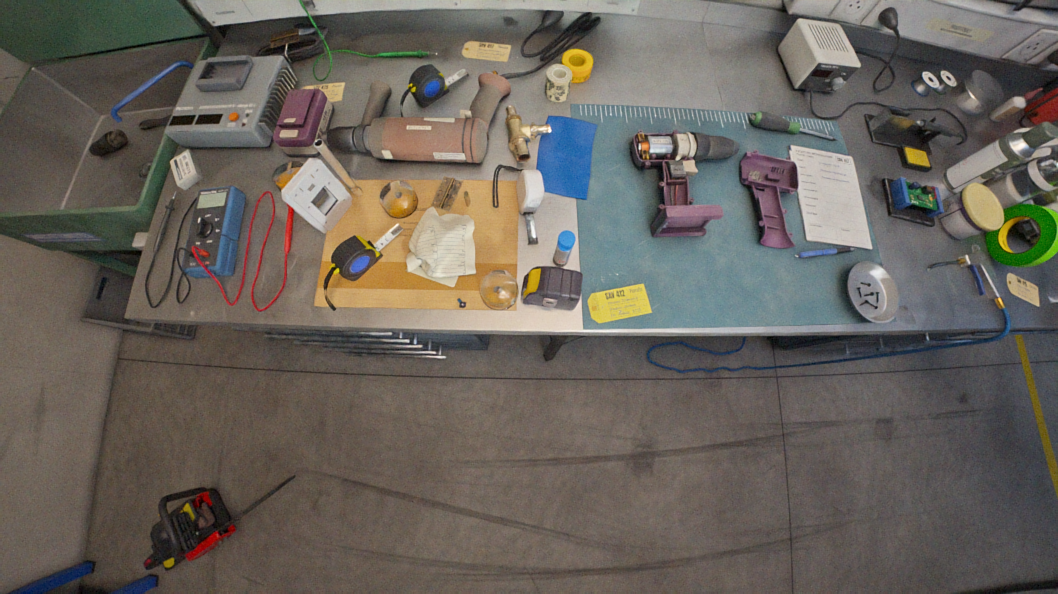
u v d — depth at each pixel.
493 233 0.623
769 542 1.252
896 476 1.315
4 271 0.962
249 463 1.296
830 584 1.201
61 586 1.064
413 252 0.580
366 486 1.291
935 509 1.272
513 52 0.747
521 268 0.612
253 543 1.214
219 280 0.596
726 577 1.218
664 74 0.740
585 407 1.389
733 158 0.681
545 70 0.734
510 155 0.673
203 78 0.630
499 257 0.611
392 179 0.655
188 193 0.643
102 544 1.170
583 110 0.703
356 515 1.260
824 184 0.665
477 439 1.348
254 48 0.750
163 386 1.363
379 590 1.189
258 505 1.254
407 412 1.370
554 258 0.597
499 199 0.642
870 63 0.784
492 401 1.388
